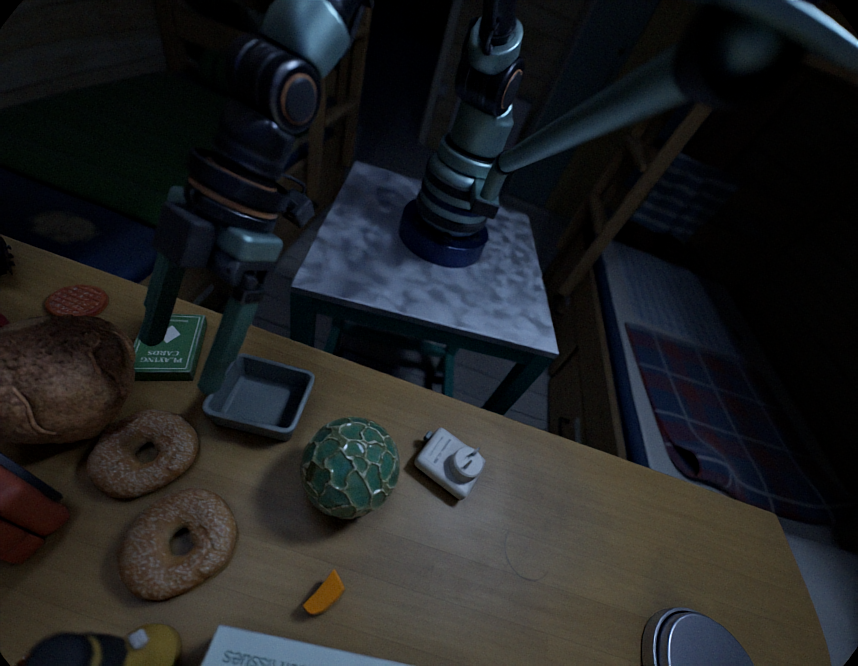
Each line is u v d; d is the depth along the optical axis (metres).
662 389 1.176
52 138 1.128
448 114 2.856
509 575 0.393
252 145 0.237
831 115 1.757
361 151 2.661
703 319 1.597
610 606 0.401
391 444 0.368
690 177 1.628
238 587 0.324
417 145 3.024
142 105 1.401
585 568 0.420
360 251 0.646
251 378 0.451
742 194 1.641
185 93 1.557
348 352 1.462
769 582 0.475
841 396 1.327
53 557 0.302
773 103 2.030
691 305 1.650
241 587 0.324
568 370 1.486
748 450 1.104
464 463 0.414
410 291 0.614
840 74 0.741
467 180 0.586
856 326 1.357
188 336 0.448
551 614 0.380
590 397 1.246
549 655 0.356
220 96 1.622
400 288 0.612
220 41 1.668
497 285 0.696
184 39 1.696
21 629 0.270
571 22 2.325
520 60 0.467
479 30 0.440
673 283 1.743
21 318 0.424
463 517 0.419
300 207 0.332
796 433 1.225
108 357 0.327
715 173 1.601
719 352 1.460
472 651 0.341
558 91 2.212
